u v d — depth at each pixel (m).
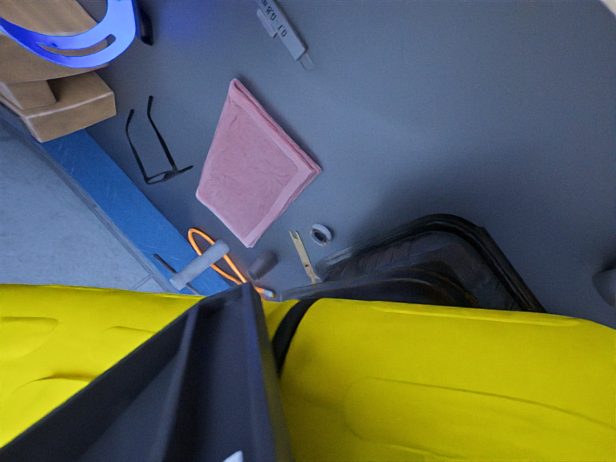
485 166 0.246
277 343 0.058
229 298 0.066
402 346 0.053
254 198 0.459
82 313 0.081
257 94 0.348
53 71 0.456
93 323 0.077
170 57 0.403
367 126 0.288
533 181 0.230
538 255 0.260
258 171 0.414
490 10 0.192
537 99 0.202
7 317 0.086
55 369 0.072
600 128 0.194
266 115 0.352
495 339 0.051
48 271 0.660
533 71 0.195
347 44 0.256
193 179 0.563
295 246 0.483
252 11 0.291
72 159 0.731
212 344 0.055
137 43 0.429
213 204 0.549
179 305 0.077
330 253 0.439
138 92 0.504
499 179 0.245
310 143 0.343
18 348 0.078
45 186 0.711
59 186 0.721
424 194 0.293
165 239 0.757
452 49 0.214
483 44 0.202
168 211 0.737
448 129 0.246
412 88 0.245
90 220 0.723
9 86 0.455
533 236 0.254
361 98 0.276
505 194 0.248
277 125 0.354
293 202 0.423
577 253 0.241
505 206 0.254
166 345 0.057
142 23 0.398
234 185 0.471
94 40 0.389
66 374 0.070
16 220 0.671
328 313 0.063
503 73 0.204
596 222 0.223
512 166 0.233
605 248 0.229
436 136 0.255
